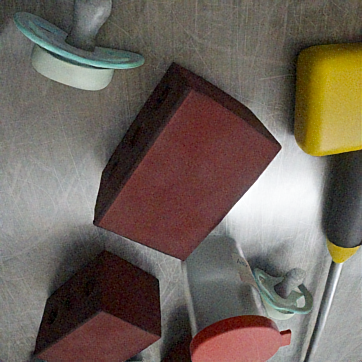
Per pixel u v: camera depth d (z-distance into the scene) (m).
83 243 0.207
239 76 0.162
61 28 0.139
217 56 0.156
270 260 0.238
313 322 0.297
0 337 0.252
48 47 0.110
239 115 0.124
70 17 0.137
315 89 0.146
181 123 0.118
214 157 0.127
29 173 0.175
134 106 0.164
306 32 0.154
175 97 0.118
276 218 0.216
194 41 0.150
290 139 0.185
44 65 0.114
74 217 0.195
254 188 0.200
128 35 0.145
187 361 0.256
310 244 0.235
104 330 0.177
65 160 0.174
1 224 0.191
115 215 0.136
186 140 0.121
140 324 0.183
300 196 0.209
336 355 0.348
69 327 0.178
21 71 0.146
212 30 0.149
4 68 0.144
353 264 0.257
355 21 0.153
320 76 0.142
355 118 0.154
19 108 0.156
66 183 0.182
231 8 0.144
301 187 0.205
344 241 0.205
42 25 0.129
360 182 0.178
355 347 0.345
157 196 0.133
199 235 0.148
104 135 0.170
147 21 0.143
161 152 0.123
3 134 0.161
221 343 0.153
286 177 0.199
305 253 0.239
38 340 0.196
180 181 0.130
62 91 0.155
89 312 0.173
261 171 0.133
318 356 0.341
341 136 0.158
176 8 0.141
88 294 0.196
